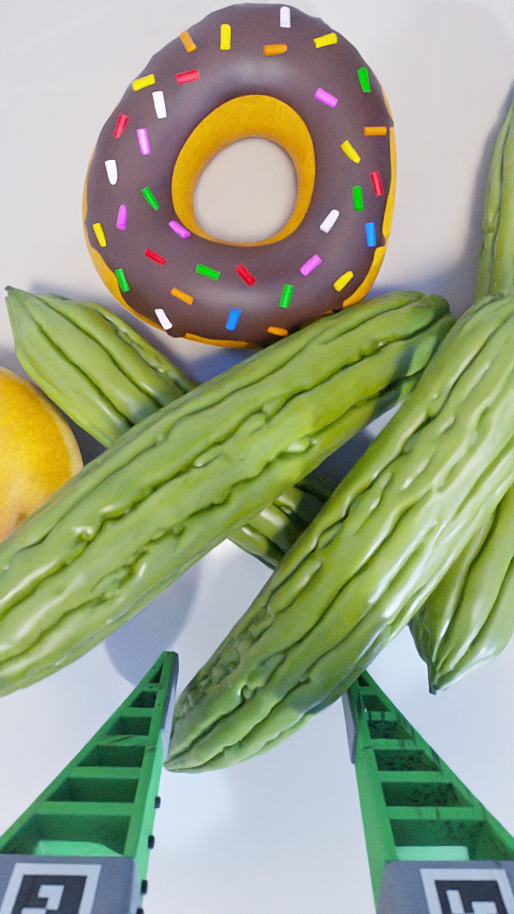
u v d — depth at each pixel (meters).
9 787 0.235
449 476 0.142
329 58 0.175
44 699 0.231
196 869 0.239
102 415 0.184
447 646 0.174
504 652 0.231
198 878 0.239
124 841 0.149
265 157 0.212
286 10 0.175
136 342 0.193
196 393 0.160
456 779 0.156
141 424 0.156
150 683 0.186
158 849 0.238
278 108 0.184
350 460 0.223
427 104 0.211
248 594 0.228
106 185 0.178
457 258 0.216
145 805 0.147
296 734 0.233
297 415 0.155
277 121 0.187
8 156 0.212
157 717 0.174
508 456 0.141
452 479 0.142
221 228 0.214
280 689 0.166
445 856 0.151
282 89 0.178
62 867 0.132
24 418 0.183
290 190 0.213
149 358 0.191
